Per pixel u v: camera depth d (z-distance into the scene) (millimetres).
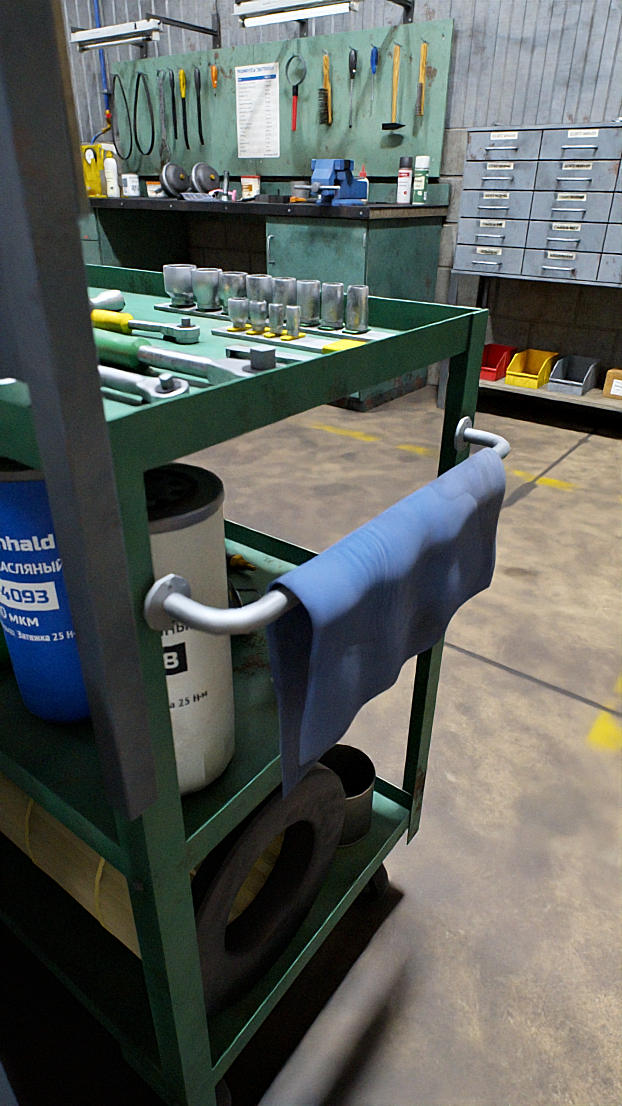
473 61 2944
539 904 1012
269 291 688
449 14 2938
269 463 2609
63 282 271
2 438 355
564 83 2781
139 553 356
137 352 505
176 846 469
